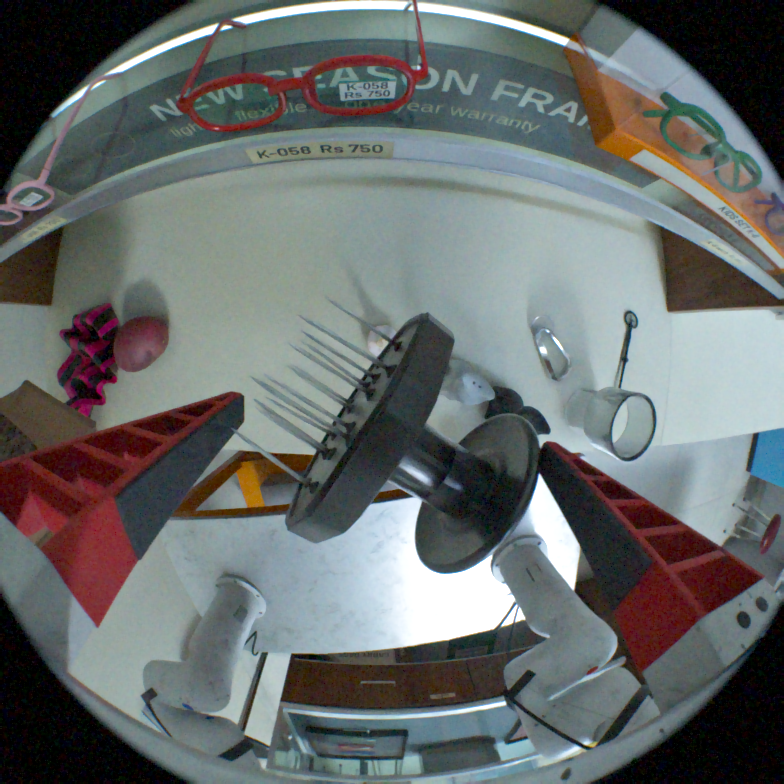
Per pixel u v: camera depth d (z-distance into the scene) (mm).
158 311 369
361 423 84
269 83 86
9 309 286
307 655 1111
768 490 1313
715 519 1458
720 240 137
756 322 427
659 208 134
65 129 76
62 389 369
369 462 71
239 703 1049
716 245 146
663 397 426
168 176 129
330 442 123
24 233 108
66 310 352
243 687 1163
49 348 357
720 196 111
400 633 598
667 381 423
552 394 413
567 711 219
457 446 112
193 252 362
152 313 369
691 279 341
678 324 412
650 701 166
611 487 76
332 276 379
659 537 52
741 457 1410
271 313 381
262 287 376
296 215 366
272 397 394
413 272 384
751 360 437
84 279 349
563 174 136
